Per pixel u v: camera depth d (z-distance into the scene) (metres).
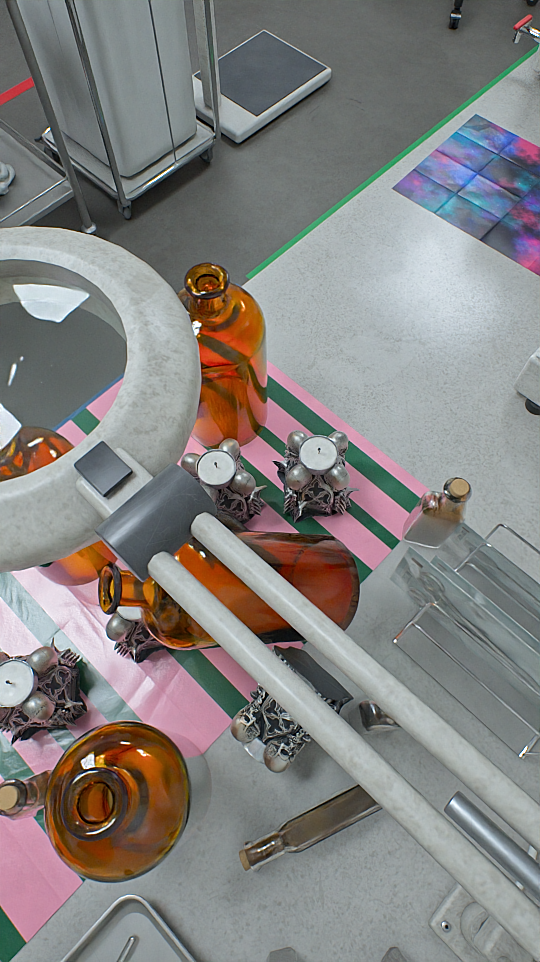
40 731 0.585
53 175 1.826
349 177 2.151
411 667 0.607
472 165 0.890
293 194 2.119
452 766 0.188
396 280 0.806
